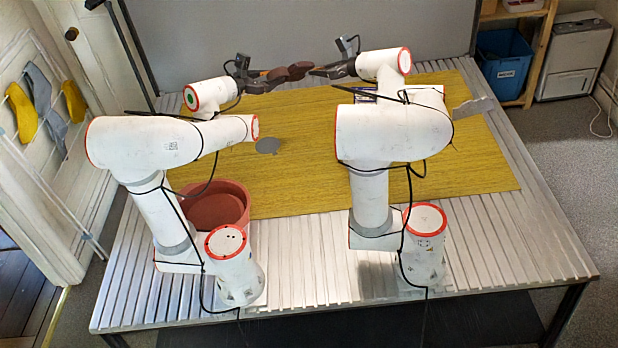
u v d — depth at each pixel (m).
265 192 1.698
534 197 1.556
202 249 1.276
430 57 2.175
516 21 2.946
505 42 2.970
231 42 2.069
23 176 2.035
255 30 2.036
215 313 1.306
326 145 1.843
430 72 2.116
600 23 2.641
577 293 1.412
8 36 2.024
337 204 1.619
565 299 1.474
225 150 1.889
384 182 1.081
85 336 2.161
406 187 1.640
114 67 2.371
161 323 1.385
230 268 1.266
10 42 2.023
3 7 2.010
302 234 1.546
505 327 1.742
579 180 2.493
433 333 1.756
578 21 2.689
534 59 2.721
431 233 1.221
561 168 2.567
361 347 1.749
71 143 2.432
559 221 1.476
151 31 2.014
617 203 2.361
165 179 1.137
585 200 2.396
